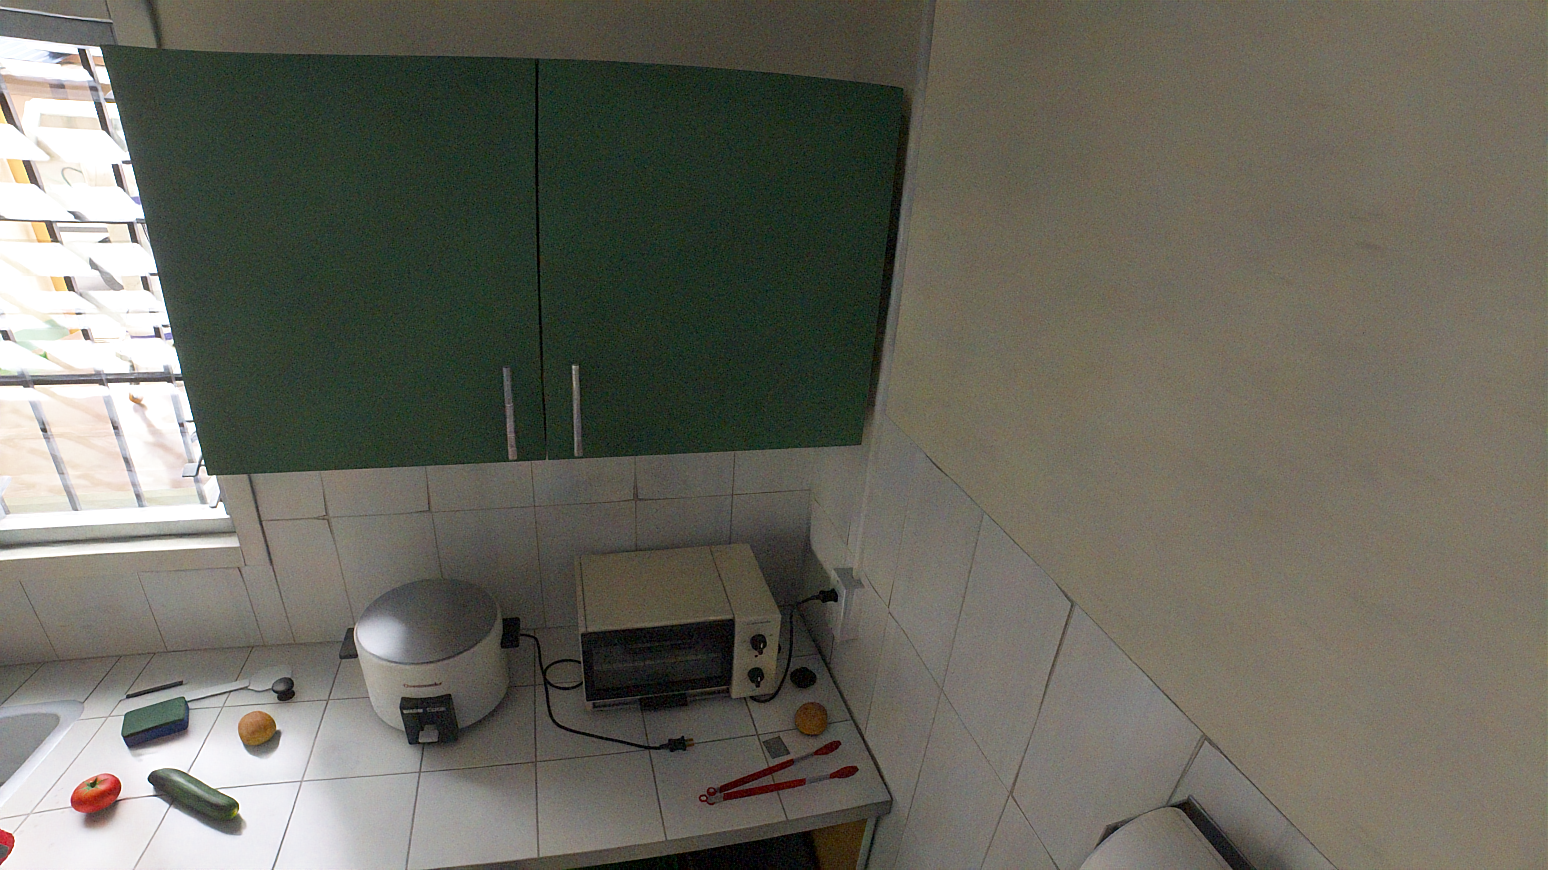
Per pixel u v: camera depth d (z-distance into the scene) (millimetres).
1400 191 404
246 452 945
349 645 1215
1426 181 389
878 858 1287
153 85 743
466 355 985
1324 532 469
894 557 1188
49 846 948
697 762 1255
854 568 1331
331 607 1391
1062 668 771
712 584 1400
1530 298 345
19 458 1960
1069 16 692
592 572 1400
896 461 1167
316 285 888
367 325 929
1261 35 486
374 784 1121
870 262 1094
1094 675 718
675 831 1117
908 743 1155
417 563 1407
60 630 1246
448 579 1355
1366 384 435
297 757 1145
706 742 1302
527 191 920
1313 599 478
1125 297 660
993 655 907
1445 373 386
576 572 1395
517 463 1383
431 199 889
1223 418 556
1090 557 727
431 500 1363
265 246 849
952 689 1012
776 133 978
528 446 1065
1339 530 458
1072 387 745
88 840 961
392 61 808
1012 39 791
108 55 721
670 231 995
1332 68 437
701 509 1536
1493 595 366
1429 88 383
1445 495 389
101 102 1043
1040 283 786
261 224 838
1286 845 491
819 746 1313
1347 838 447
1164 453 623
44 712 1158
